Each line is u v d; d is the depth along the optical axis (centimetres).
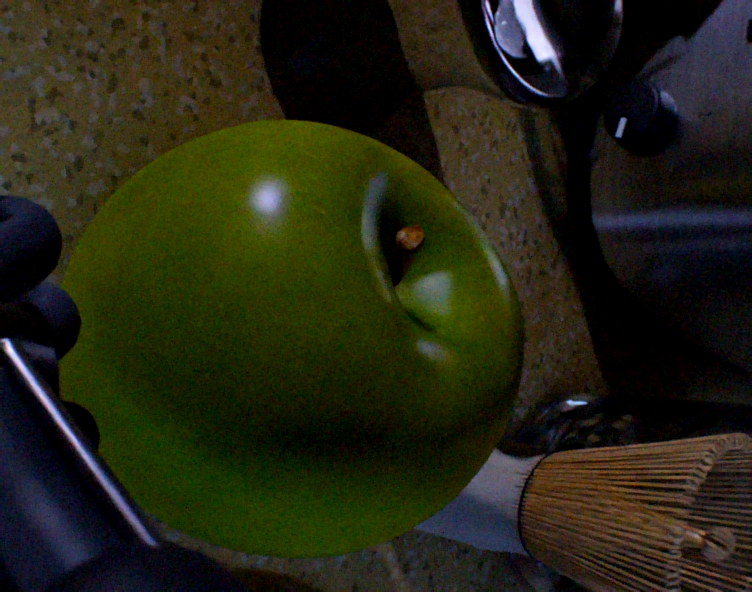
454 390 17.4
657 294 34.1
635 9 33.5
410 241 17.2
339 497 17.0
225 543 18.9
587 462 26.6
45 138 22.0
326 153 17.6
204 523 18.2
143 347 16.7
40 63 21.8
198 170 17.4
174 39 24.2
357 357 16.2
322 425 16.2
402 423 16.7
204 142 18.3
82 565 6.2
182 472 17.2
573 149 34.0
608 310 37.2
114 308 17.2
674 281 32.8
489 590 33.1
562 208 35.0
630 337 38.3
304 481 16.7
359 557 29.0
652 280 33.4
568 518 23.5
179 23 24.3
